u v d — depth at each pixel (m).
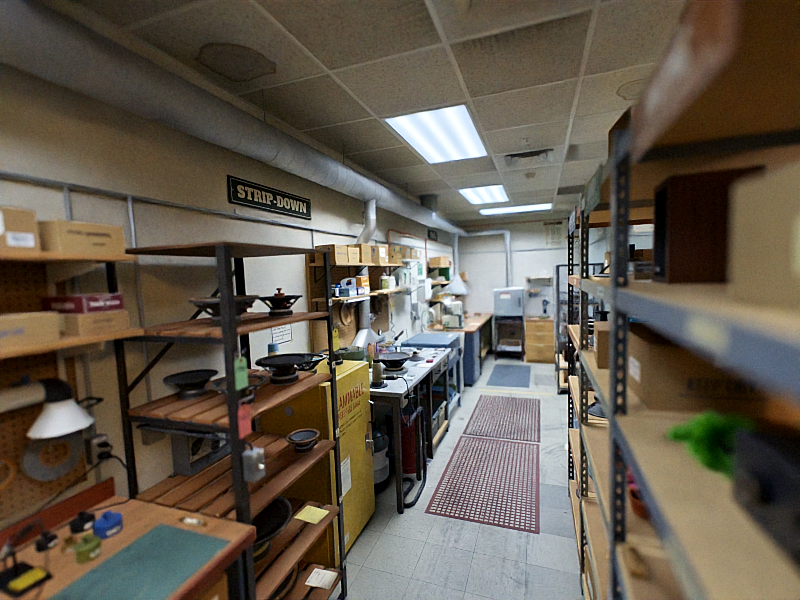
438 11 1.533
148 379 1.657
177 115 1.534
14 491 1.243
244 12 1.498
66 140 1.403
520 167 3.918
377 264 3.504
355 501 2.467
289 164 2.221
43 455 1.313
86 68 1.215
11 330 1.044
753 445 0.603
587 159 3.730
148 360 1.683
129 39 1.621
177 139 1.826
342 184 2.796
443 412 4.038
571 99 2.380
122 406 1.523
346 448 2.356
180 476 1.711
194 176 1.912
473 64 1.932
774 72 0.633
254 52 1.756
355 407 2.473
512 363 7.024
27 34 1.071
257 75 1.957
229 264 1.307
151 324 1.697
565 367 5.183
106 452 1.456
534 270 7.450
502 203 6.005
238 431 1.342
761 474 0.571
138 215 1.646
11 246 1.045
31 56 1.108
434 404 4.136
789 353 0.319
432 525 2.623
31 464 1.261
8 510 1.230
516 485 3.068
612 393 1.083
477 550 2.376
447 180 4.350
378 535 2.544
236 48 1.721
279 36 1.652
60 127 1.386
